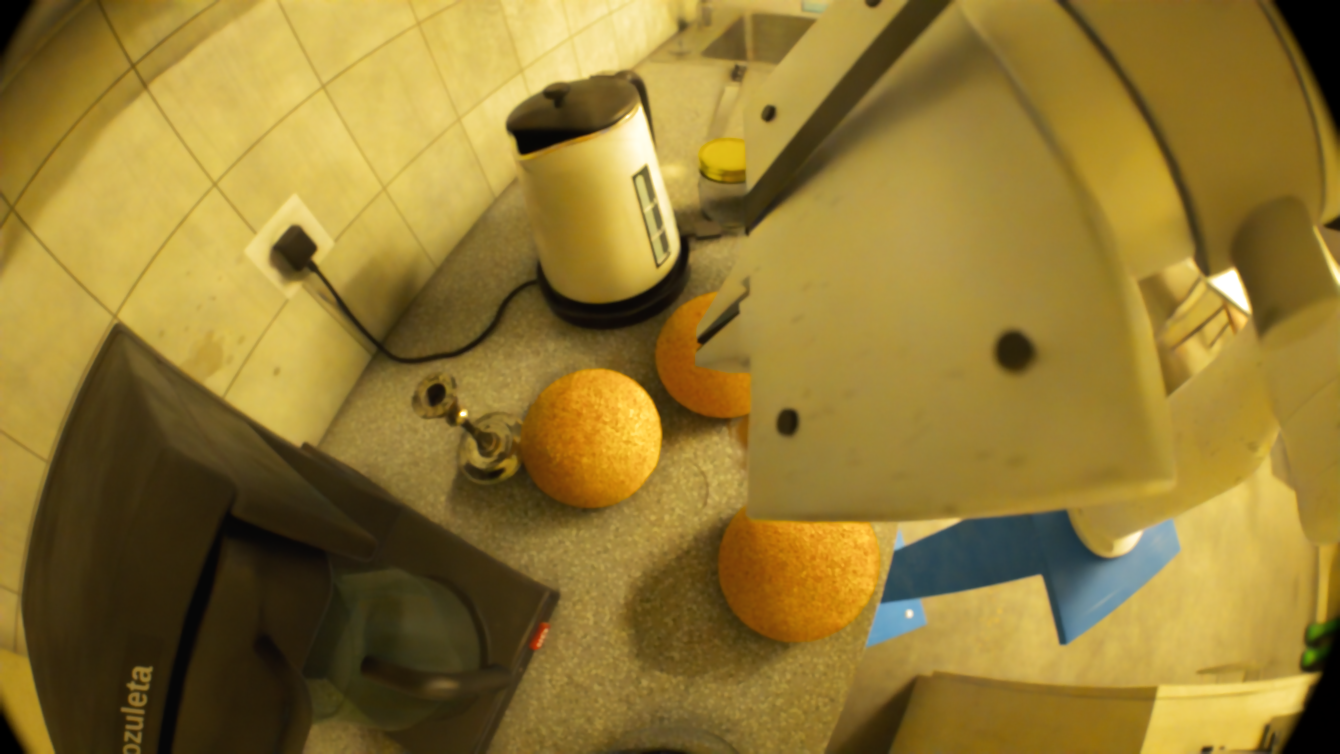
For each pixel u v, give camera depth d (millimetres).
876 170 78
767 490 96
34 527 64
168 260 230
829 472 79
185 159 212
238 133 252
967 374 55
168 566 70
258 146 278
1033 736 405
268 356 365
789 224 105
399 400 473
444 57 433
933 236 64
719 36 924
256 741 95
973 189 56
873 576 283
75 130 96
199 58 177
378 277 481
